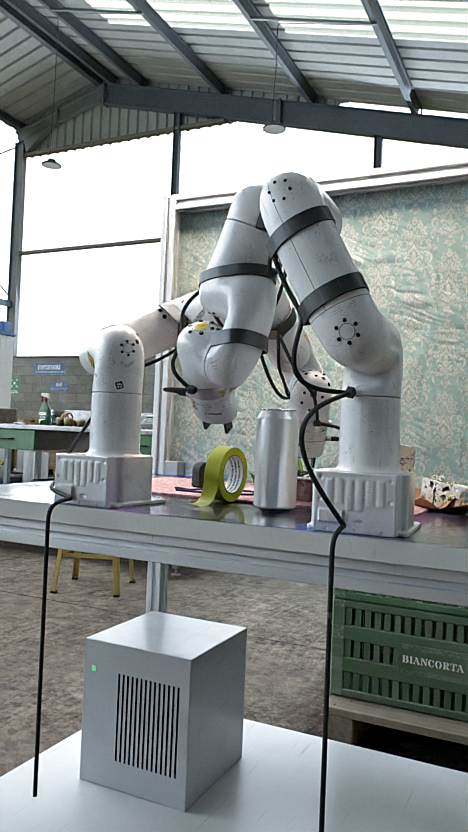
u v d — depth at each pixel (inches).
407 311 61.21
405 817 48.74
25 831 45.21
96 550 39.73
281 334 47.26
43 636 38.32
